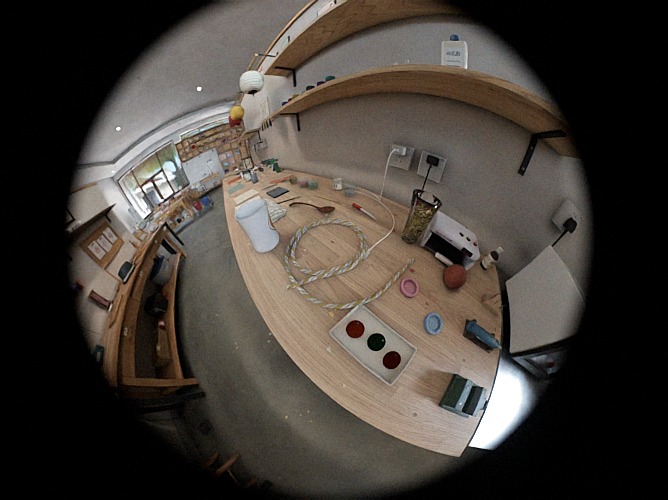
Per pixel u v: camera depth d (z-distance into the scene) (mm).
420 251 285
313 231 356
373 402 76
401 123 265
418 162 315
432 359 106
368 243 316
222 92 1252
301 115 507
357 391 95
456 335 119
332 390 99
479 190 189
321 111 422
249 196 589
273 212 394
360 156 473
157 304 376
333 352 148
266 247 291
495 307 103
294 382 467
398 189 440
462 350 92
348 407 75
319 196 506
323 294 227
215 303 832
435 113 164
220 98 1491
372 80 152
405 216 401
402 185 417
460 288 188
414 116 217
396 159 346
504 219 140
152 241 516
